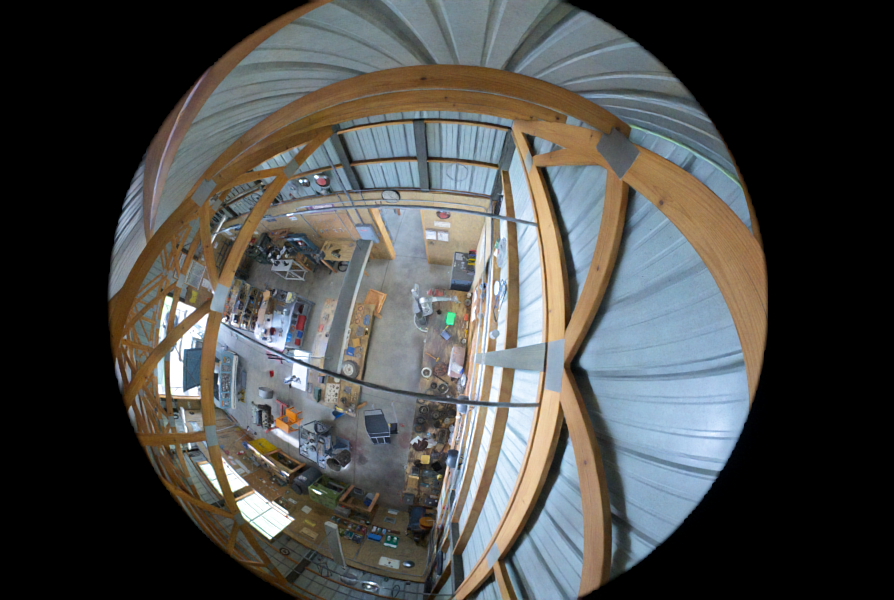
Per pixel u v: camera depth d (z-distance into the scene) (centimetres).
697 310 13.1
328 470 328.0
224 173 52.8
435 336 351.1
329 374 75.0
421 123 152.2
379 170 237.2
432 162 218.8
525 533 35.9
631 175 25.2
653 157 14.5
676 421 11.4
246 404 369.0
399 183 264.9
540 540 25.0
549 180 94.2
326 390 302.1
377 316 429.1
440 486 257.6
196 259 267.6
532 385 97.5
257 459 240.6
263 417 273.1
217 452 43.4
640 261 33.8
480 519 84.6
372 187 273.3
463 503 137.2
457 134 170.3
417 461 275.2
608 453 28.6
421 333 445.0
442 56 17.9
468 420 243.3
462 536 79.5
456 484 204.0
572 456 43.6
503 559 29.0
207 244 60.9
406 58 18.4
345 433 369.2
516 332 139.4
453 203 272.6
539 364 78.7
